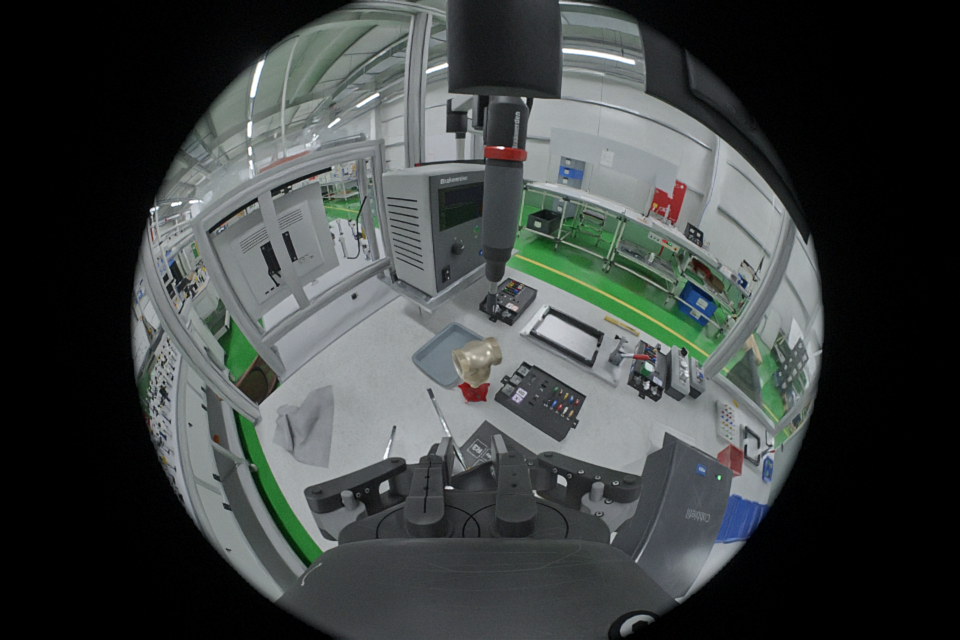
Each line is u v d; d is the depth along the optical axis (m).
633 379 0.446
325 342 0.674
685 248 1.860
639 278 2.932
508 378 0.477
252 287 0.421
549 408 0.399
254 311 0.469
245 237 0.336
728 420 0.305
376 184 0.581
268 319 0.740
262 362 1.046
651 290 2.705
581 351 0.528
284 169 0.301
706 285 1.948
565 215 4.440
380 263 0.760
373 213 4.514
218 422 0.736
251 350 1.569
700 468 0.141
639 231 4.007
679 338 1.972
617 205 2.797
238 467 0.590
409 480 0.088
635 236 4.149
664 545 0.080
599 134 3.196
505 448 0.114
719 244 2.598
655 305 2.424
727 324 1.861
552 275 2.709
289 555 0.316
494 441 0.127
